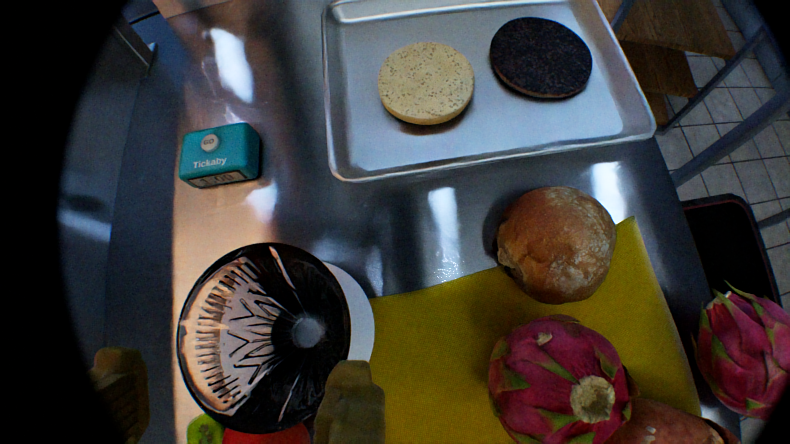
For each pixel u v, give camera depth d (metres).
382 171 0.323
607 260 0.251
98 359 0.102
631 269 0.299
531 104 0.352
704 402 0.264
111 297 0.284
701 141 1.403
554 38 0.366
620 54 0.348
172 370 0.266
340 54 0.366
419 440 0.255
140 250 0.299
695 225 0.767
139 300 0.284
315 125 0.342
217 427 0.248
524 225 0.257
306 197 0.318
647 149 0.340
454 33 0.381
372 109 0.347
